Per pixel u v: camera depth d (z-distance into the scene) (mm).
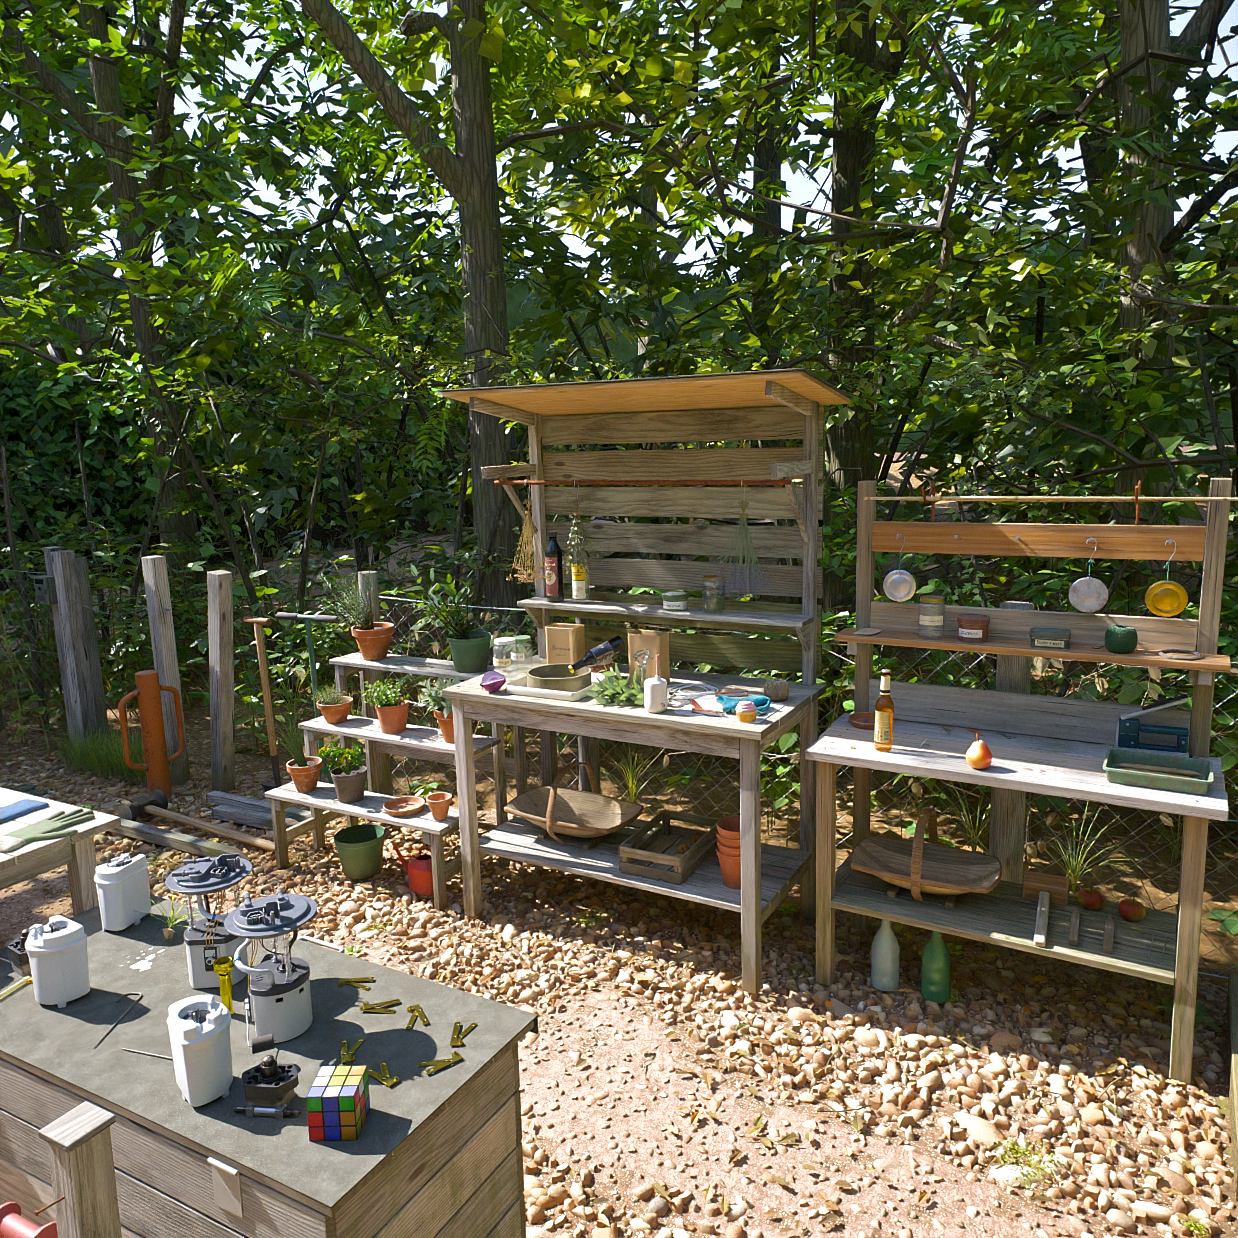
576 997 2905
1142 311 5281
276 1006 1716
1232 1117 2300
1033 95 3907
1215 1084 2496
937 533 2886
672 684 3233
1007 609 2833
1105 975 2968
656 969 3067
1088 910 2772
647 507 3386
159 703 4553
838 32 3798
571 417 3475
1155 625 2651
